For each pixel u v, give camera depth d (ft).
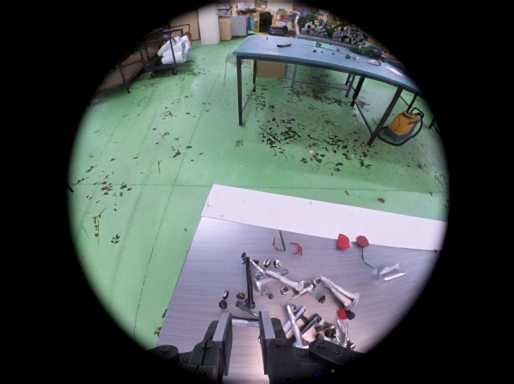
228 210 1.157
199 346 0.227
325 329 0.775
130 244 3.659
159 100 7.790
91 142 5.835
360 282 0.915
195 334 0.741
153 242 3.735
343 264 0.978
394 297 0.856
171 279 3.303
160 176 4.906
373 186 5.058
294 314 0.818
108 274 3.206
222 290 0.873
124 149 5.583
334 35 6.882
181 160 5.332
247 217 1.131
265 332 0.274
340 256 1.007
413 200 4.808
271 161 5.481
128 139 5.923
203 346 0.222
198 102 7.663
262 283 0.859
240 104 5.916
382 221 1.154
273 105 7.700
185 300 0.831
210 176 4.987
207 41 15.407
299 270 0.952
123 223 3.953
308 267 0.964
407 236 1.087
